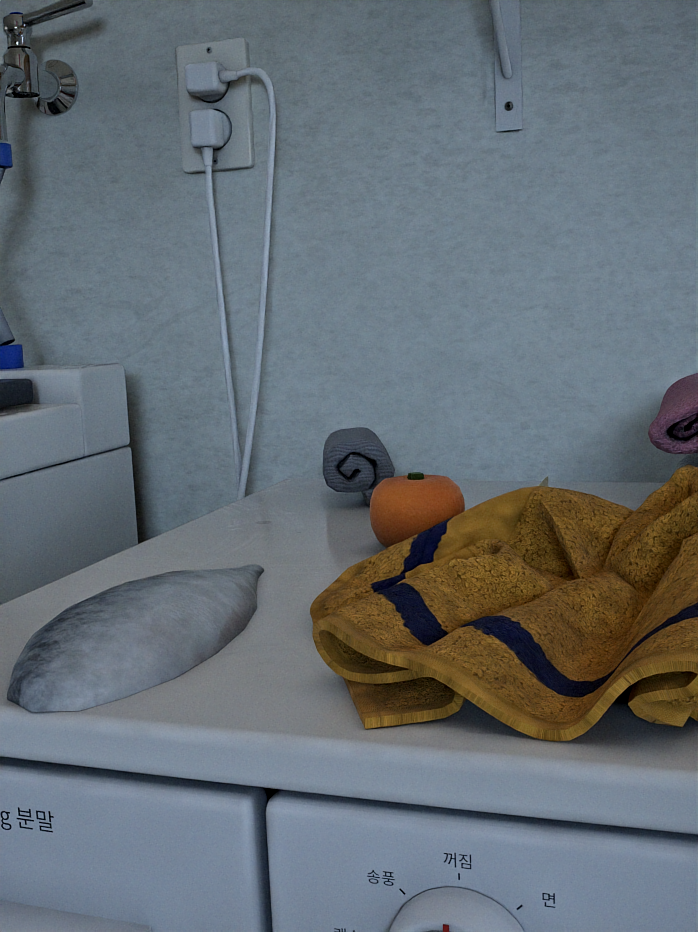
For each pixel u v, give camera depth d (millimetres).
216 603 524
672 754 364
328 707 422
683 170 914
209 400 1092
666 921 354
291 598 583
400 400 1027
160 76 1054
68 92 1081
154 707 430
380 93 987
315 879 395
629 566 489
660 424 653
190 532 769
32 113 1106
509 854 368
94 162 1092
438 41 963
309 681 452
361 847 387
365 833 385
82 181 1100
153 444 1120
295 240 1036
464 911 363
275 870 400
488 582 483
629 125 922
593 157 936
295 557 678
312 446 1063
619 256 942
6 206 1133
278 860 399
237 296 1064
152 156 1070
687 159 911
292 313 1048
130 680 447
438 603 461
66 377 956
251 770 399
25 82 1026
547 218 957
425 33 966
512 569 485
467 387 1004
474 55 955
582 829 365
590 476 980
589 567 529
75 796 424
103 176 1091
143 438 1123
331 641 443
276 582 618
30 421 886
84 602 506
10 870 441
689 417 659
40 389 967
